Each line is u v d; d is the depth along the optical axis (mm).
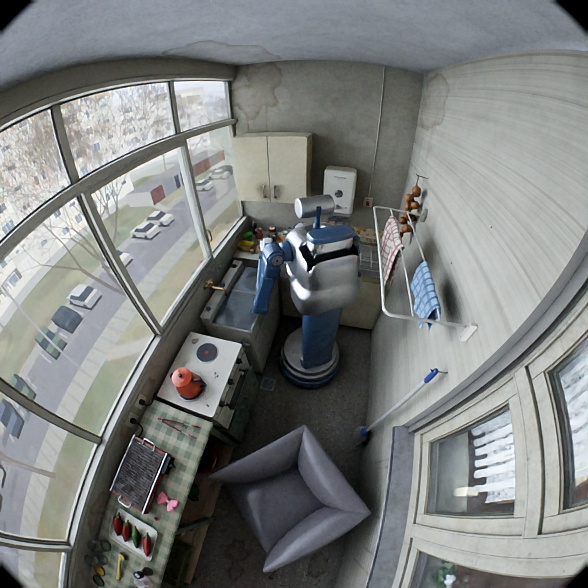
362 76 1214
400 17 324
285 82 1364
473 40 288
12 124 219
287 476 1246
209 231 1660
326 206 1208
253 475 1118
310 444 1202
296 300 1346
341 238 1124
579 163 180
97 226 762
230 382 1370
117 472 812
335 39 678
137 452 916
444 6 174
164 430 1094
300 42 759
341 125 1556
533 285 392
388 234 1201
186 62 839
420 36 431
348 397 2089
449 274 912
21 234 408
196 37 519
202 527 1139
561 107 163
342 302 1371
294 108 1522
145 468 861
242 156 1672
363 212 2087
